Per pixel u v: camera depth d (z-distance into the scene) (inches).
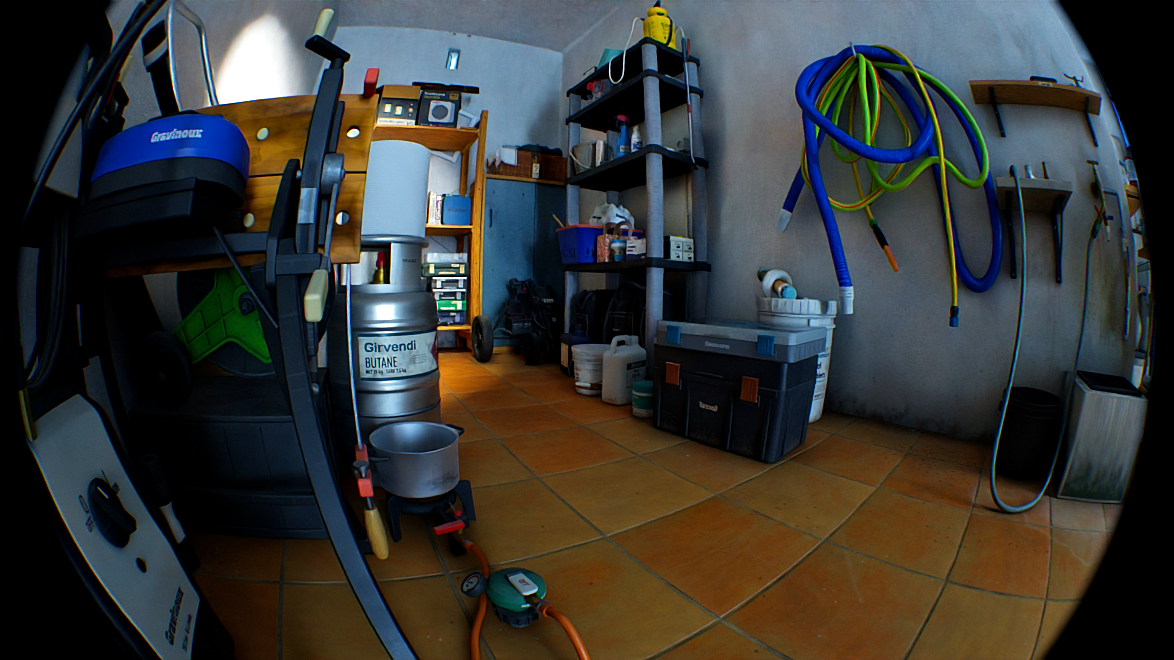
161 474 8.34
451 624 18.11
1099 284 12.52
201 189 12.81
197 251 11.62
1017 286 29.14
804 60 56.89
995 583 10.14
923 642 9.97
